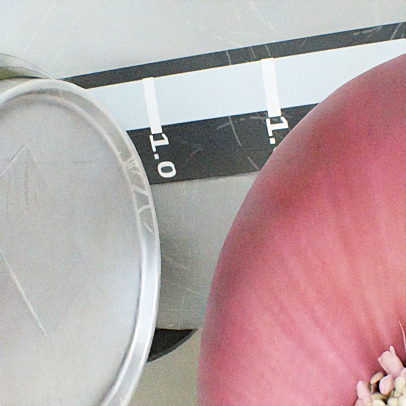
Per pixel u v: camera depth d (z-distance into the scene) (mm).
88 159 140
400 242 68
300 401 71
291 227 78
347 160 77
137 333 151
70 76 204
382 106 79
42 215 130
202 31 182
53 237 132
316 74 169
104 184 144
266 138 180
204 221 200
